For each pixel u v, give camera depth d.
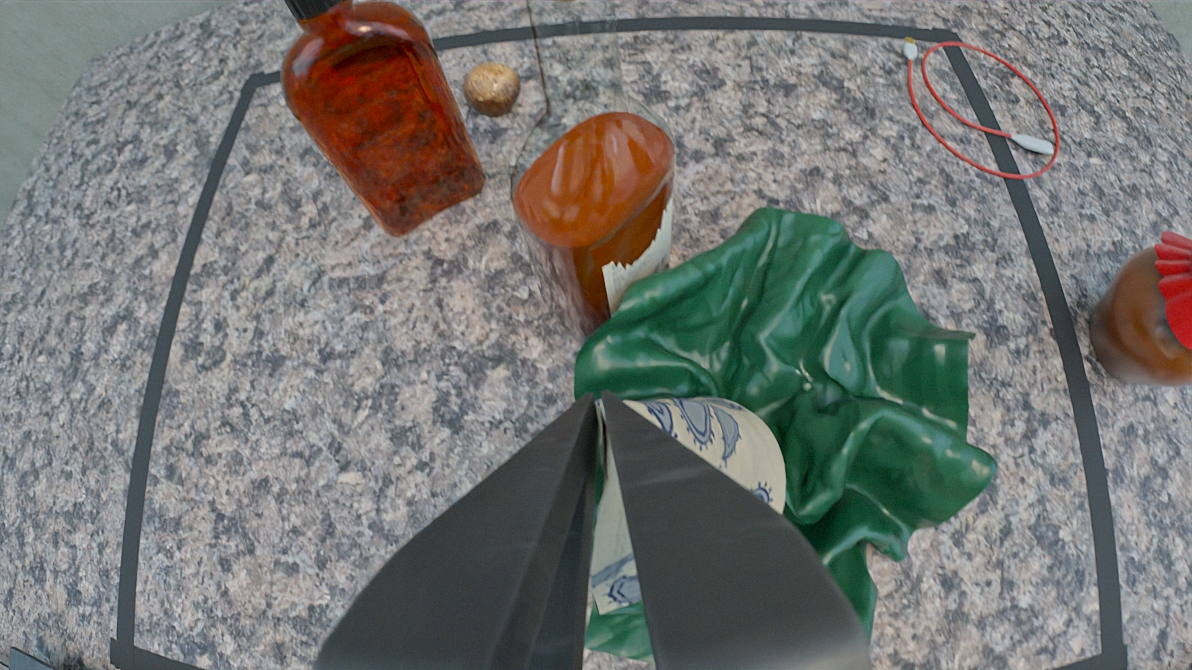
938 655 0.269
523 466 0.085
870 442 0.272
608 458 0.116
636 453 0.084
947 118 0.410
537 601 0.063
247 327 0.396
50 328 0.426
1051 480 0.297
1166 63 0.428
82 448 0.372
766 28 0.462
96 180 0.497
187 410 0.375
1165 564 0.258
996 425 0.316
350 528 0.333
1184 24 0.539
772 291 0.333
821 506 0.263
